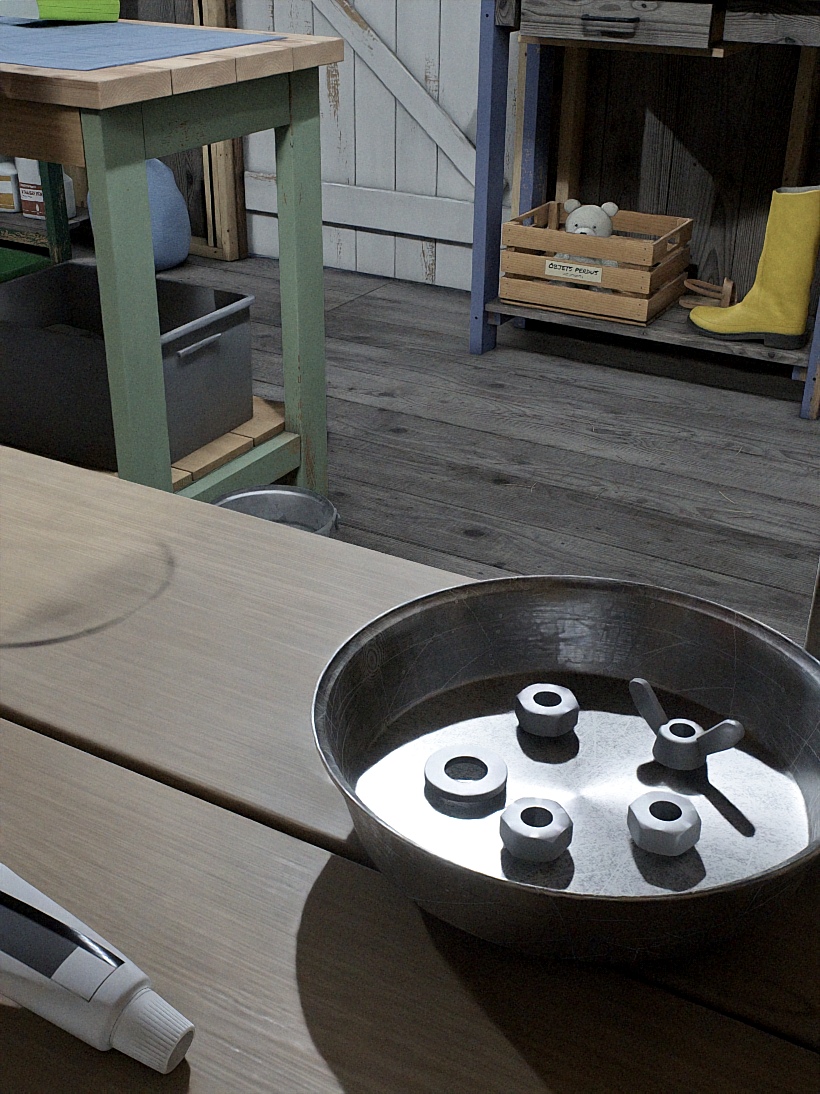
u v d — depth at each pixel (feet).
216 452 7.791
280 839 1.221
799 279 9.892
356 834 1.228
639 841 1.140
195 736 1.364
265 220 13.855
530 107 11.165
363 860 1.207
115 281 6.416
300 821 1.244
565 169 11.649
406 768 1.254
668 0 10.296
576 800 1.214
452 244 12.832
